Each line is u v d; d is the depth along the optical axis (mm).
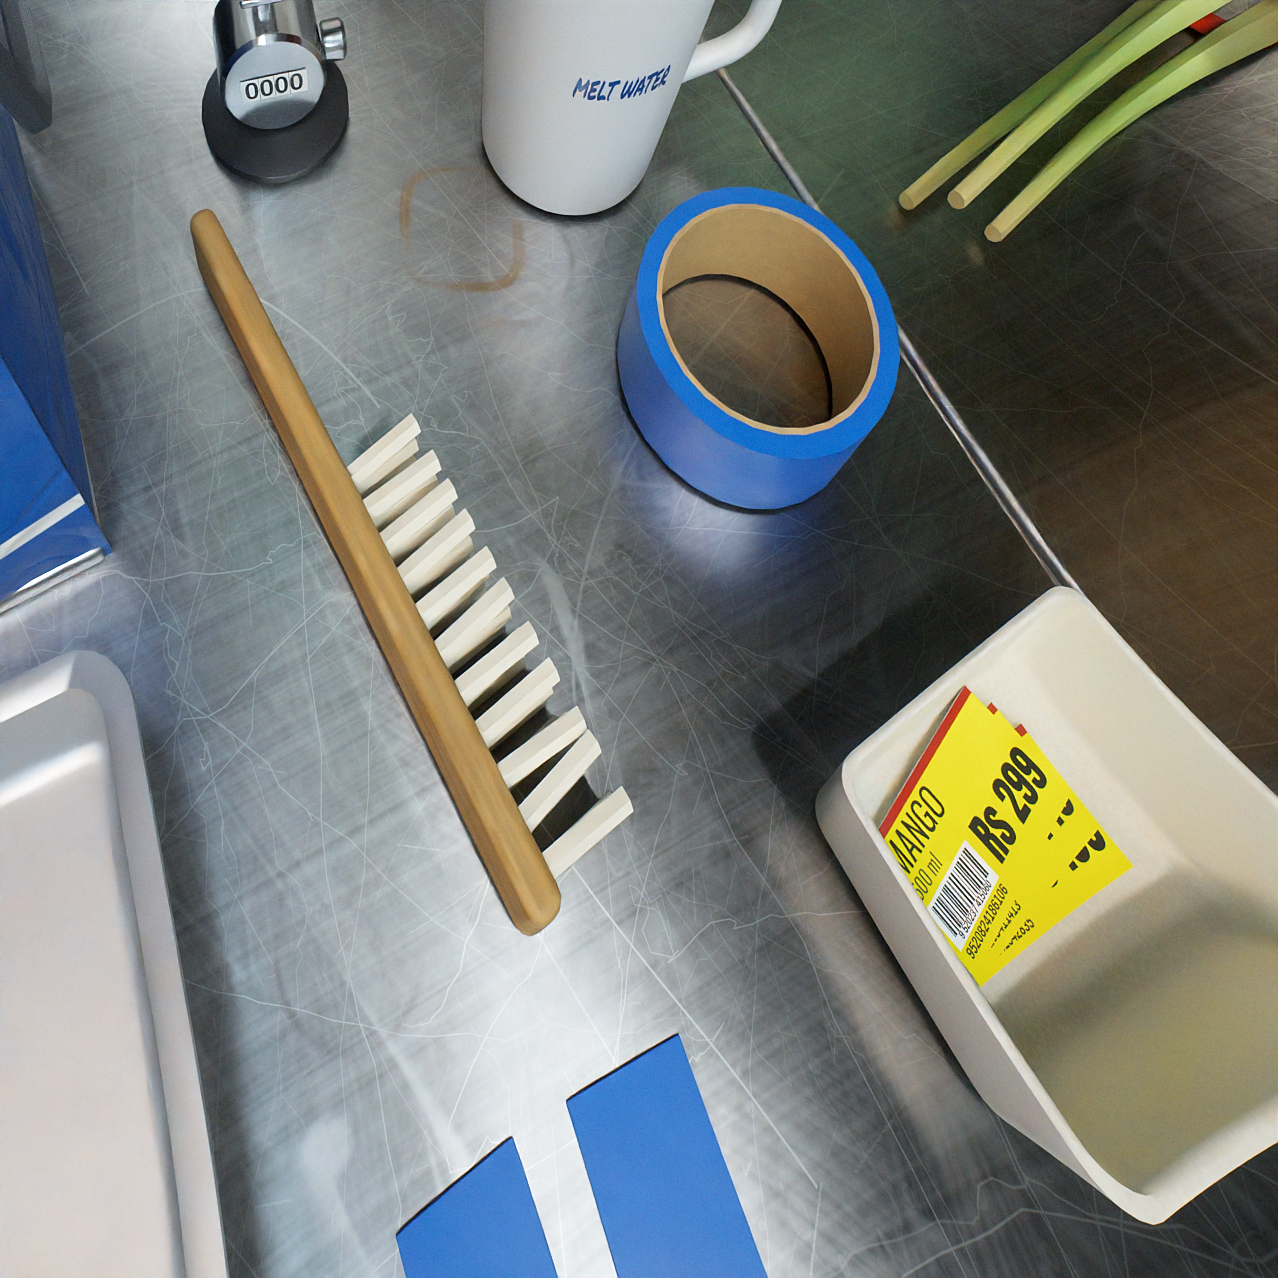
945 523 351
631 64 342
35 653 336
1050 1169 275
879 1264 264
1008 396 374
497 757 317
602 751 318
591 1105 274
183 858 306
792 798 310
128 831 278
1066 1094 271
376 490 331
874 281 353
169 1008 258
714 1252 262
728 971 289
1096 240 407
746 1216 266
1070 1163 249
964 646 331
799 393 376
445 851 305
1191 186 419
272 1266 262
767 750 317
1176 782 294
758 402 375
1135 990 288
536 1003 286
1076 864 299
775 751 317
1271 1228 277
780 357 384
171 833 309
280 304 399
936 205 417
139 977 289
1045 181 409
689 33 344
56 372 312
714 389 378
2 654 336
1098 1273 269
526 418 373
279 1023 285
